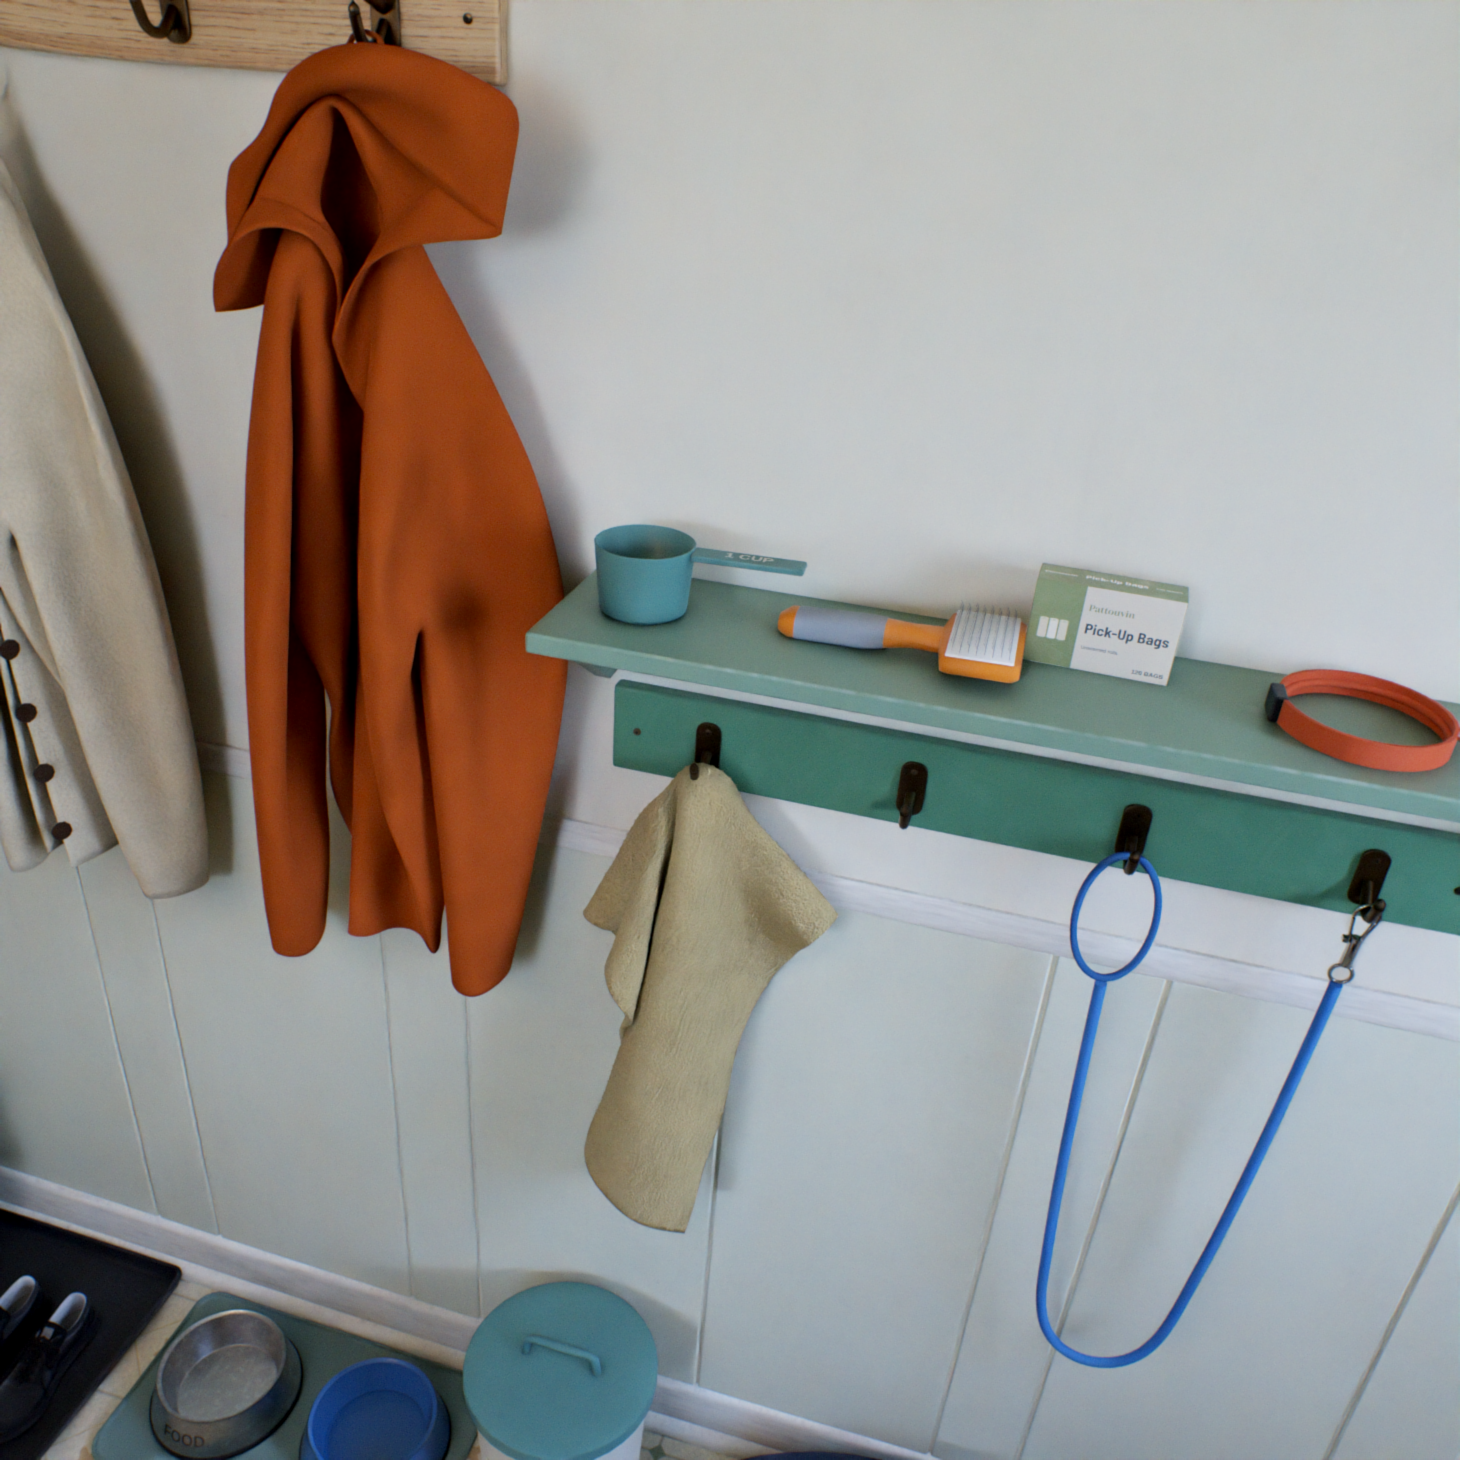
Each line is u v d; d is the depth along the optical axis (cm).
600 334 100.4
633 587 95.4
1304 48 79.1
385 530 96.9
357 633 113.6
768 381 98.4
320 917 125.9
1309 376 87.6
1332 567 92.9
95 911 149.5
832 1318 145.7
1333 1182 117.4
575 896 127.5
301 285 93.6
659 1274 150.8
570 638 94.6
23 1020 163.9
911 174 88.9
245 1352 166.8
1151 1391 136.8
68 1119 171.4
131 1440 156.3
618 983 115.0
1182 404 90.7
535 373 103.5
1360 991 107.4
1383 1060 110.0
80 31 99.2
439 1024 141.6
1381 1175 115.6
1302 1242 121.7
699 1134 125.6
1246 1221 122.4
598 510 107.5
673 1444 160.6
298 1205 165.1
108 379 115.4
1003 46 83.7
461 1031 141.1
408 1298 167.5
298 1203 164.9
